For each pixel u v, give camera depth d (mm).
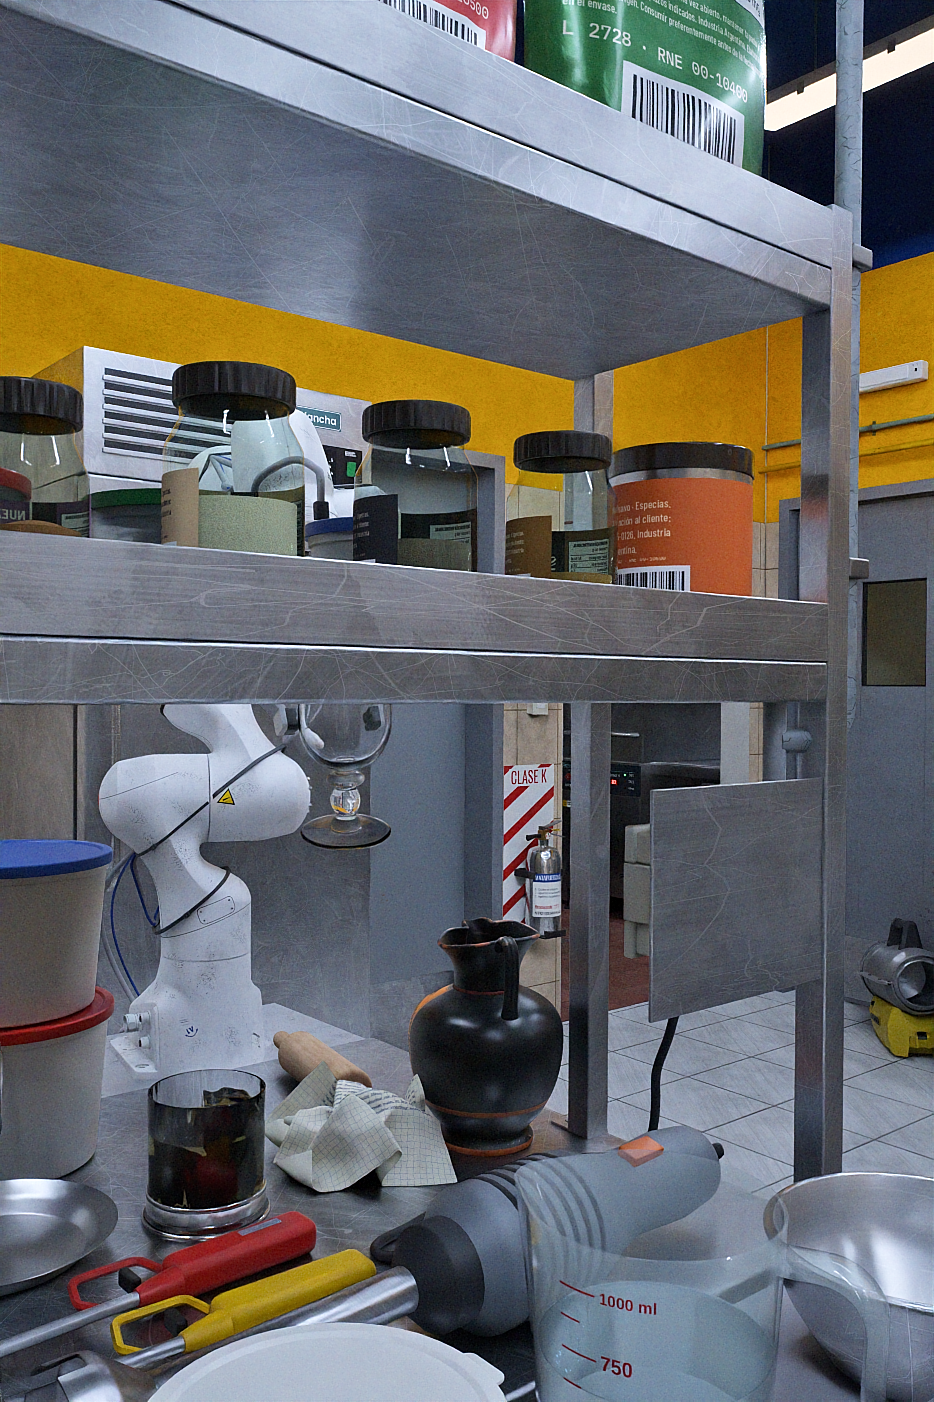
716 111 744
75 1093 904
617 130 666
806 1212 713
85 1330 688
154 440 2492
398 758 3988
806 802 795
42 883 875
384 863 3957
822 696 800
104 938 1577
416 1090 953
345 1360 457
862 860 4722
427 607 584
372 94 559
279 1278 705
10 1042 860
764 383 5007
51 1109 887
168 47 493
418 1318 654
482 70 602
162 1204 807
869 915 4698
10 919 865
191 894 1408
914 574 4545
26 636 459
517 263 720
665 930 705
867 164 4643
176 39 495
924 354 4458
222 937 1419
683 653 708
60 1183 851
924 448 4458
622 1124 3438
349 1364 454
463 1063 924
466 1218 676
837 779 813
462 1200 687
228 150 571
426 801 4067
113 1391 520
